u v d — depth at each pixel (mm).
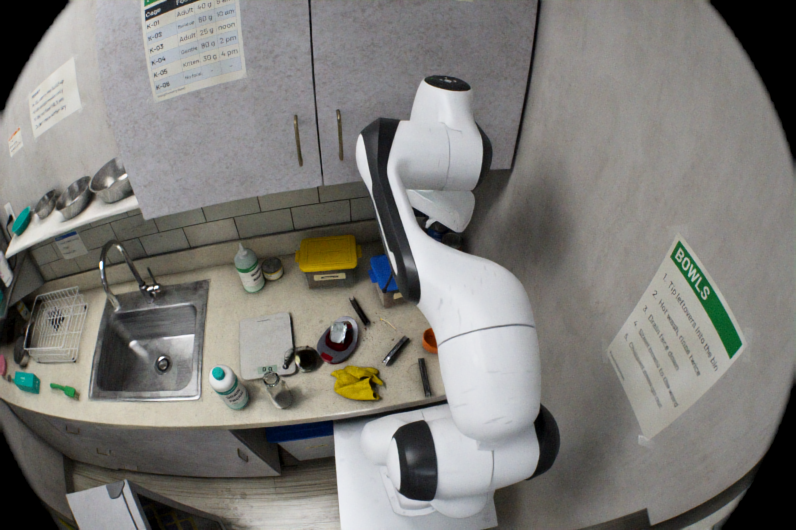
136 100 546
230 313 1196
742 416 251
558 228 748
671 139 380
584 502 660
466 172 483
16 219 763
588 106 555
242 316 1191
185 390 993
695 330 384
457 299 379
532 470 387
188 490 1505
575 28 503
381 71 653
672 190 406
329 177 814
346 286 1274
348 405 1004
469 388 348
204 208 1152
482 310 365
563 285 759
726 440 274
